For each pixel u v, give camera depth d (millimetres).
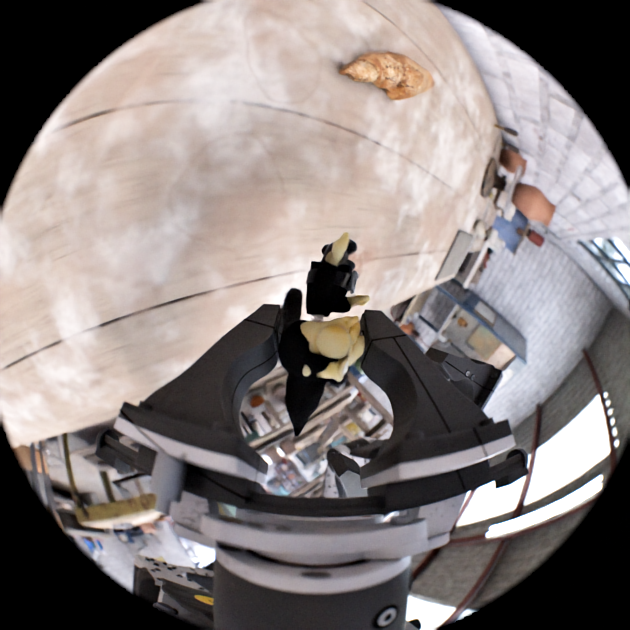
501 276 2251
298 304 103
